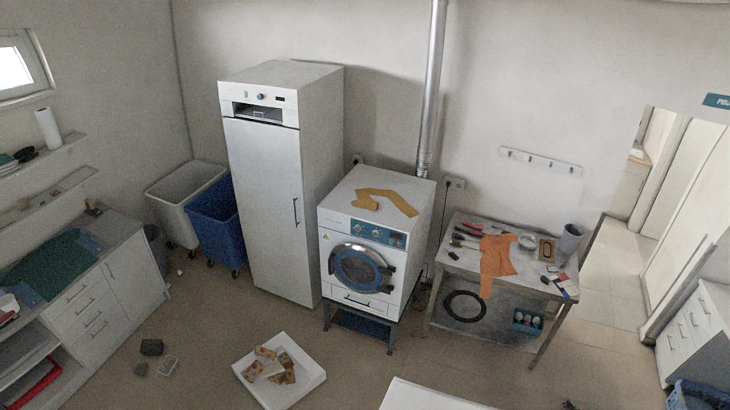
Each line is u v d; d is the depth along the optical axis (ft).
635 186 13.201
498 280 7.594
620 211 14.054
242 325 9.818
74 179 7.911
